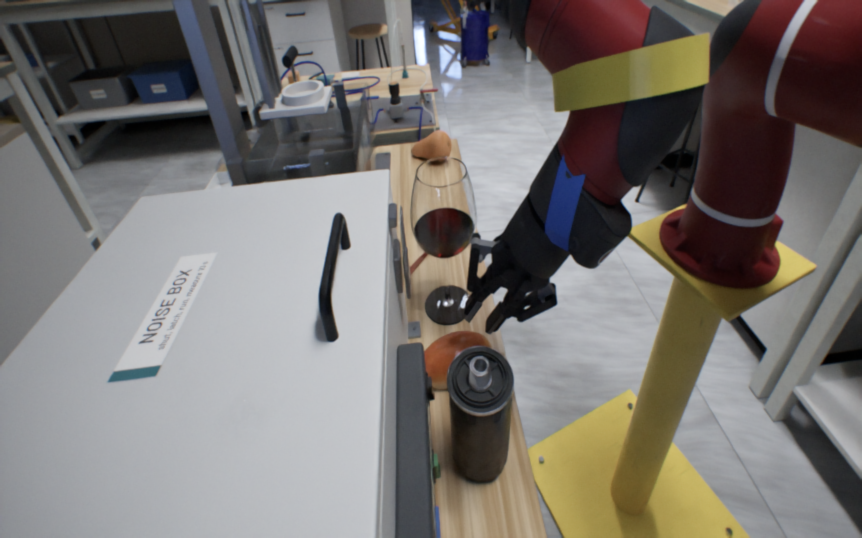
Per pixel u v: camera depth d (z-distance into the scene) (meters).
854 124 0.467
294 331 0.354
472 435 0.449
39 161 1.135
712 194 0.704
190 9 0.642
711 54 0.606
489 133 3.136
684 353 0.874
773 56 0.508
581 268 2.011
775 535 1.175
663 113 0.335
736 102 0.590
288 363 0.331
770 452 1.340
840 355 1.509
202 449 0.283
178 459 0.278
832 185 1.230
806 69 0.483
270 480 0.265
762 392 1.454
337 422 0.292
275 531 0.244
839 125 0.482
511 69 4.161
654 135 0.345
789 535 1.173
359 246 0.434
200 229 0.472
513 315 0.538
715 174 0.689
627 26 0.336
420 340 0.666
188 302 0.386
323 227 0.462
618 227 0.387
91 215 1.961
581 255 0.406
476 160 2.844
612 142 0.359
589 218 0.393
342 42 3.187
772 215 0.690
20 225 1.068
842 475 1.279
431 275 0.775
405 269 0.510
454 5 6.472
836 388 1.300
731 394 1.493
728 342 1.656
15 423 0.305
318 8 2.744
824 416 1.237
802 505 1.226
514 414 0.565
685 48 0.319
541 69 4.114
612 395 1.515
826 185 1.248
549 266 0.448
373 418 0.292
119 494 0.264
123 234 0.473
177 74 2.955
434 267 0.790
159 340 0.354
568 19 0.352
